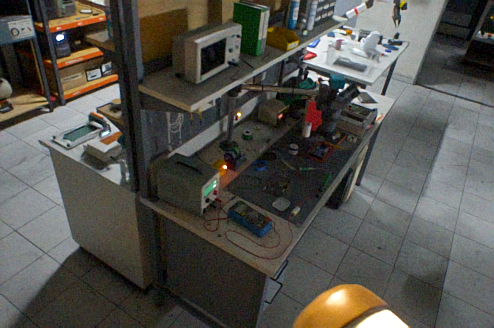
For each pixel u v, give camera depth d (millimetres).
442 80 5146
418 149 3591
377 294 2203
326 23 2063
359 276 2296
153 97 1232
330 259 2381
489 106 4584
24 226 2347
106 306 1970
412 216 2799
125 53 1216
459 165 3434
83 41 3842
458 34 6954
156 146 1493
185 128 1622
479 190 3150
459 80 5213
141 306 1990
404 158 3436
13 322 1852
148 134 1420
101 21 3856
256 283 1406
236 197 1603
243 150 1897
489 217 2878
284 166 1817
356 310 314
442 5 4334
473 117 4291
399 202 2914
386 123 3956
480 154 3633
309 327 318
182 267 1743
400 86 4819
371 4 3580
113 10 1128
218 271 1592
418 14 4507
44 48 3434
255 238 1425
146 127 1346
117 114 1405
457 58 6009
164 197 1519
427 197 3001
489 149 3730
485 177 3318
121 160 1593
